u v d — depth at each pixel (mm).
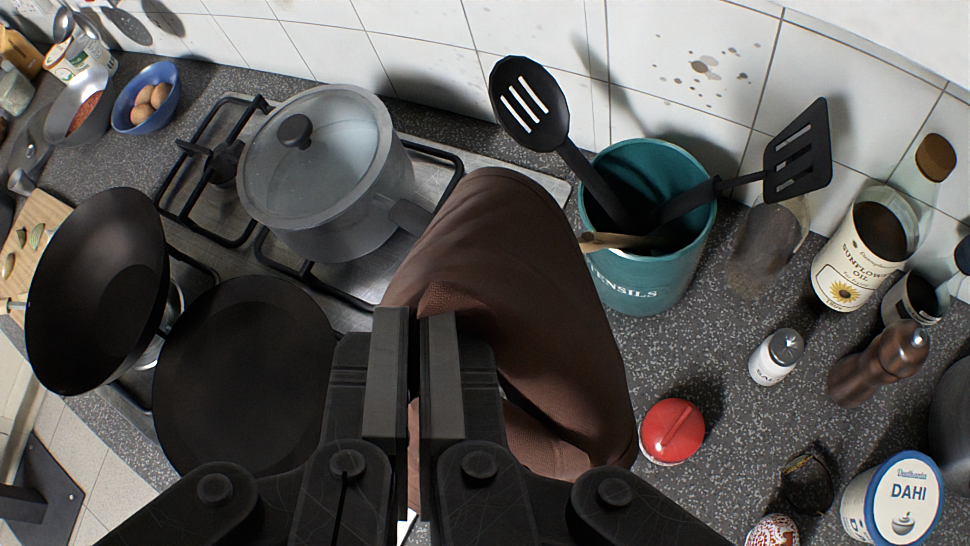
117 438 691
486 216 169
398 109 780
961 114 328
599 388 141
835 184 508
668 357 591
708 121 536
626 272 509
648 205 618
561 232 193
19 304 638
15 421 1742
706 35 435
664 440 499
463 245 150
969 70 62
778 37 392
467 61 636
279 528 74
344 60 745
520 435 131
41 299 661
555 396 131
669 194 579
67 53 925
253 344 636
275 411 602
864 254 428
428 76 700
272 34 751
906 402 508
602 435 143
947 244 467
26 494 1623
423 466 90
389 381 96
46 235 850
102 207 687
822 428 526
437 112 764
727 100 494
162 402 631
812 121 362
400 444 87
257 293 657
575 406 135
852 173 479
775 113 473
